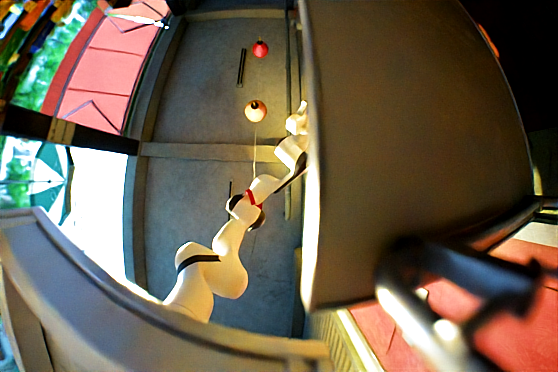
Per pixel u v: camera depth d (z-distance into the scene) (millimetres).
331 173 108
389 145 112
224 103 2980
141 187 2497
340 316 802
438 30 155
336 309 82
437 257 56
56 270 50
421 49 140
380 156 110
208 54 3257
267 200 2609
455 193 103
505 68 152
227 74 3127
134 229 2191
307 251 107
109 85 2332
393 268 65
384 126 116
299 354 61
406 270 66
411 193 104
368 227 99
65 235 82
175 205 2563
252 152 2509
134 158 2407
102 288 64
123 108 2480
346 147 112
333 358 655
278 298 2218
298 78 3112
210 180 2671
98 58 2203
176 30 3116
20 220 55
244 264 2364
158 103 2946
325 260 95
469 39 162
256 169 2719
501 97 135
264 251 2420
